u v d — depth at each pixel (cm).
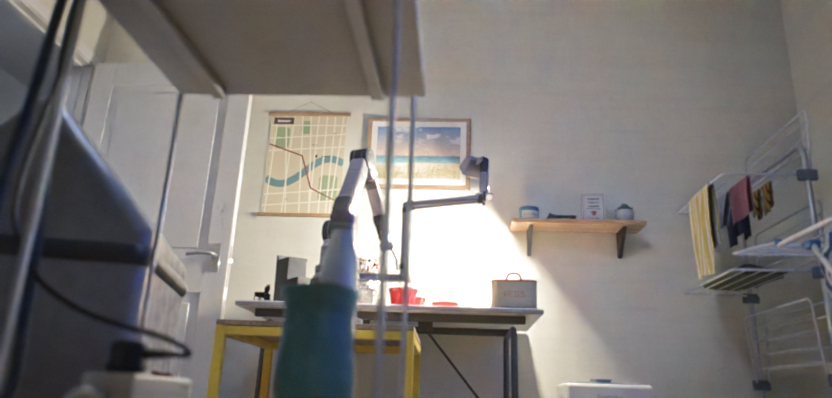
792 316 290.6
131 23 81.3
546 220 293.3
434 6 351.8
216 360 184.7
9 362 86.0
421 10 351.4
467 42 343.7
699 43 336.0
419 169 320.3
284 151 329.3
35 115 96.4
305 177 324.2
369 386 291.1
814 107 305.8
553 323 295.4
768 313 291.6
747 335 281.5
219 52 87.3
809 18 311.7
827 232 176.6
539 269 303.5
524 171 319.2
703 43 335.8
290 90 97.4
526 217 298.1
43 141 95.5
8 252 89.7
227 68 91.5
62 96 67.7
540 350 291.9
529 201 314.2
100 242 92.4
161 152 316.5
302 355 62.8
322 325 64.0
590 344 291.6
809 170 242.8
